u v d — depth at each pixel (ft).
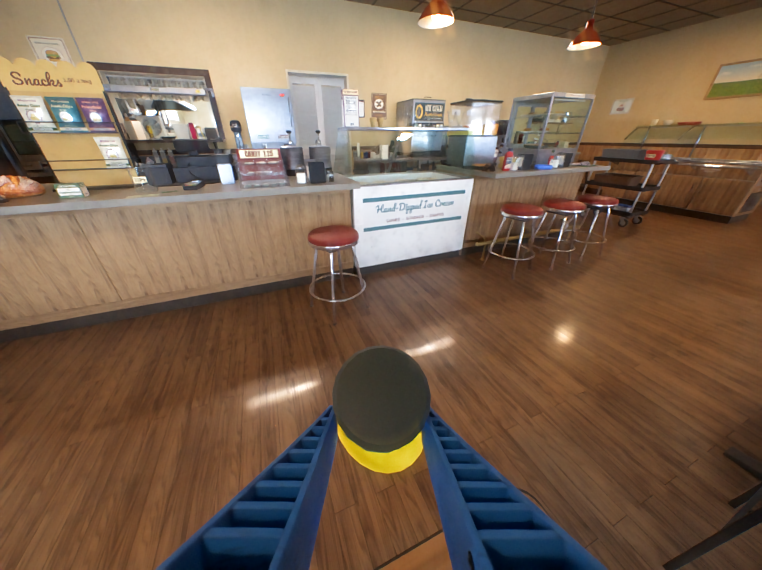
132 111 13.020
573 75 17.757
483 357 5.357
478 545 0.197
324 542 2.925
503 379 4.870
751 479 3.438
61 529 3.034
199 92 10.658
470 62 14.854
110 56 9.859
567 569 0.200
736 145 13.834
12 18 8.715
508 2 11.914
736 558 2.798
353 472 3.533
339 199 7.188
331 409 0.433
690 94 14.962
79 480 3.467
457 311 6.768
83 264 5.715
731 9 12.705
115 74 10.439
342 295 7.480
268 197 6.479
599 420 4.160
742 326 6.180
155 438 3.947
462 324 6.300
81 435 3.993
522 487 3.373
